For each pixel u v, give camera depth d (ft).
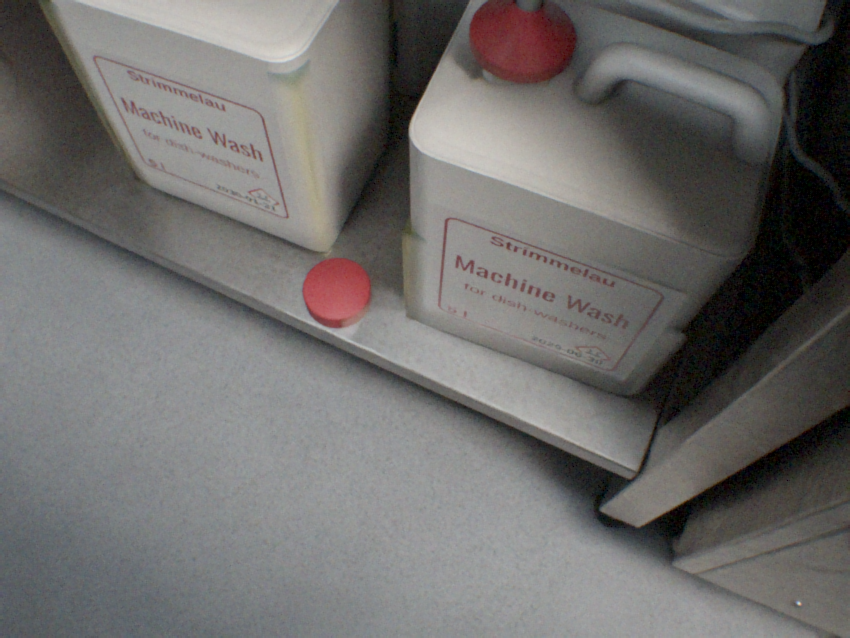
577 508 2.536
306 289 2.046
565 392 2.032
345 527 2.491
